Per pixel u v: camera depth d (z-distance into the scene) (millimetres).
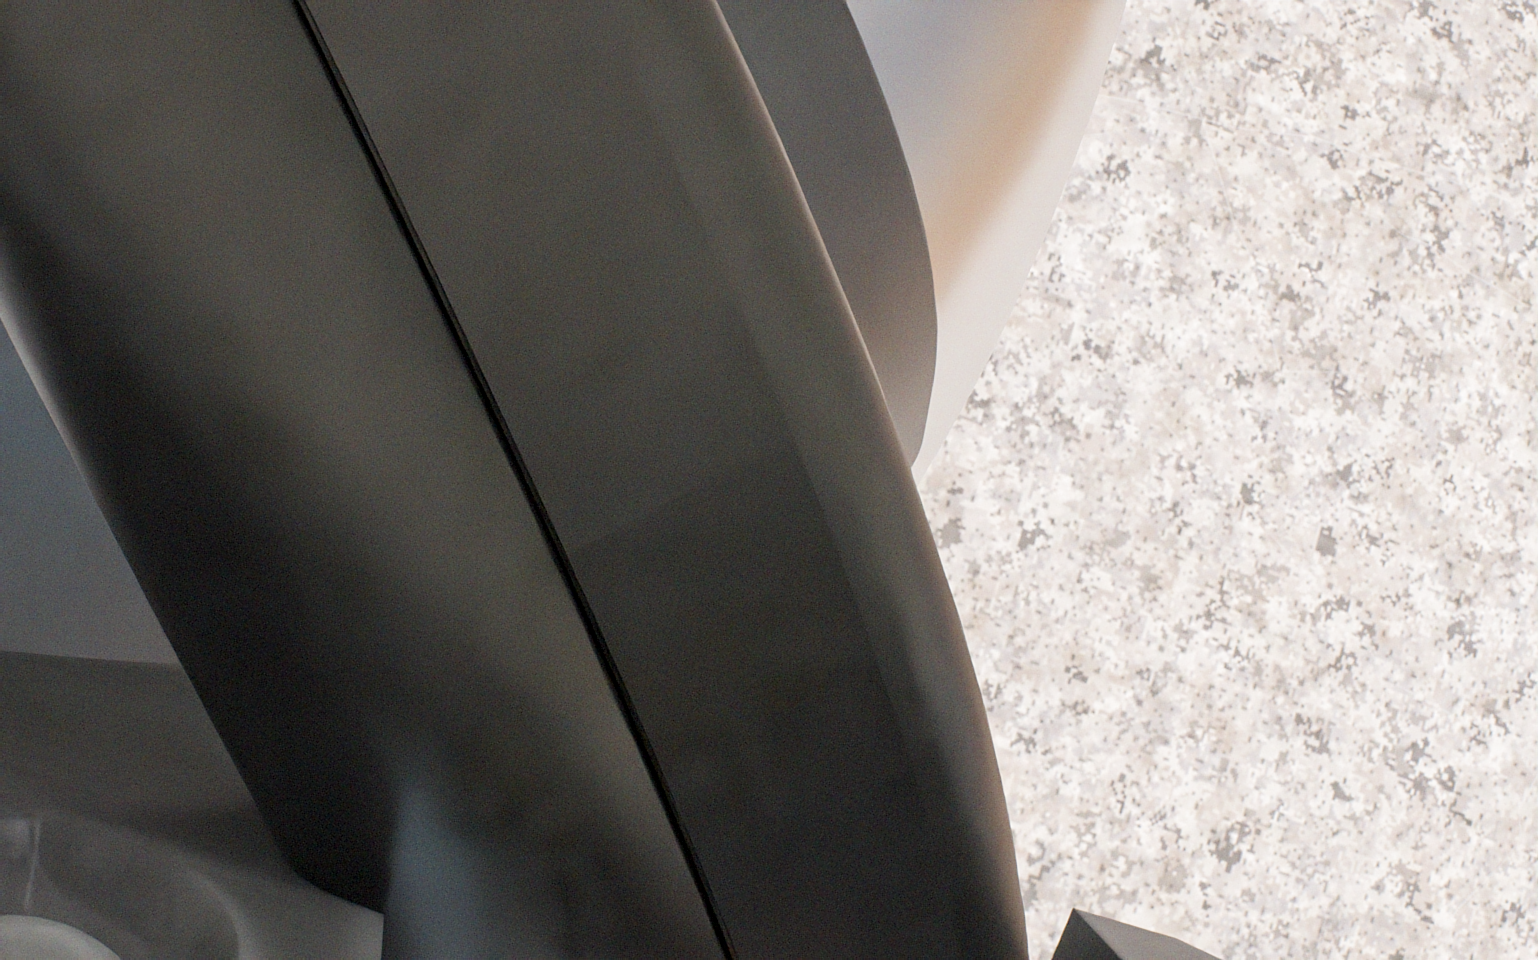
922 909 98
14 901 86
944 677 93
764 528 88
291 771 89
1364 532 382
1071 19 175
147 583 87
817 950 97
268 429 84
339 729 87
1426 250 388
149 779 100
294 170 83
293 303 83
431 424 85
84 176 82
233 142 82
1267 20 387
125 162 82
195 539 85
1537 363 390
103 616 151
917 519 91
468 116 83
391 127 83
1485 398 388
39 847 88
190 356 83
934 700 93
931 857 97
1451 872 379
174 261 82
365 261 83
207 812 98
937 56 162
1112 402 376
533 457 86
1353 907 375
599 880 92
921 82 162
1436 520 384
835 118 155
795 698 91
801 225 87
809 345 87
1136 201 380
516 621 87
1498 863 381
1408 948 376
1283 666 377
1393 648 381
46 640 151
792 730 92
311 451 84
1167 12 384
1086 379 375
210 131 82
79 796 94
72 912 87
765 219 86
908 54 159
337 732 87
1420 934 377
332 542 85
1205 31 385
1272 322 382
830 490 89
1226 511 377
